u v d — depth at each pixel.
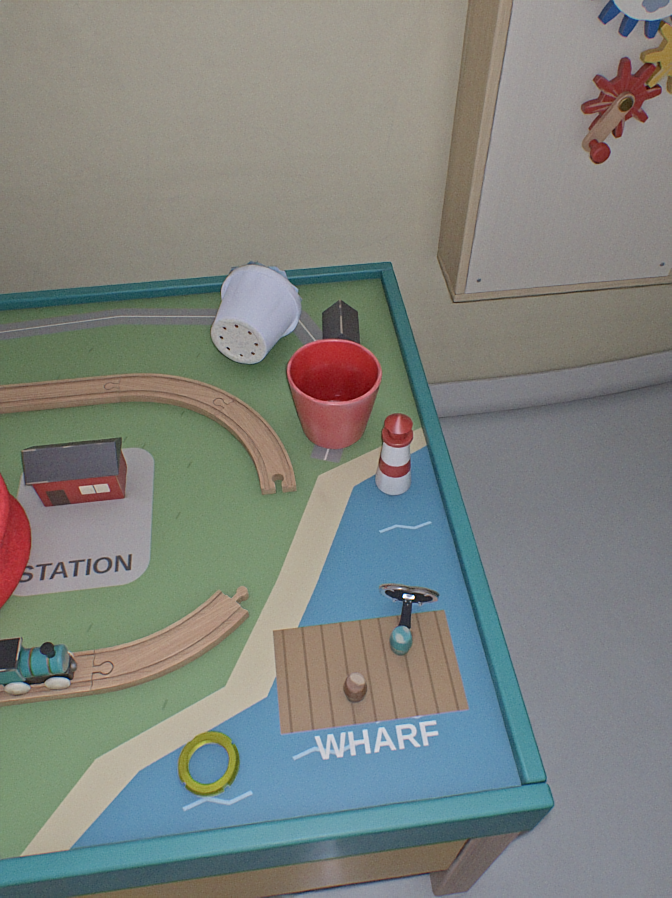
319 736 0.633
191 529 0.776
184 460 0.839
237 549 0.759
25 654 0.627
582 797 1.022
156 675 0.663
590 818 1.004
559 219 1.022
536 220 1.018
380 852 0.647
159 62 0.944
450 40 0.932
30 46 0.939
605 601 1.221
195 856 0.560
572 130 0.920
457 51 0.943
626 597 1.226
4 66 0.962
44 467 0.759
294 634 0.696
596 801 1.018
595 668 1.145
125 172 1.068
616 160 0.961
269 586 0.730
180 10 0.895
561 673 1.140
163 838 0.568
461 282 1.087
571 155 0.947
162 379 0.914
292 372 0.809
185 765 0.610
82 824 0.589
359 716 0.644
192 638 0.681
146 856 0.560
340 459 0.838
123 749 0.627
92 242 1.170
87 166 1.065
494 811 0.579
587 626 1.192
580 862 0.969
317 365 0.847
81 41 0.929
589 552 1.284
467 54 0.922
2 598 0.710
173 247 1.167
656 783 1.033
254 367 0.940
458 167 1.014
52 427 0.874
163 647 0.676
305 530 0.774
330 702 0.653
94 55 0.941
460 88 0.967
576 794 1.025
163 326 0.995
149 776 0.613
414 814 0.577
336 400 0.886
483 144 0.919
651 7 0.803
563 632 1.185
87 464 0.762
